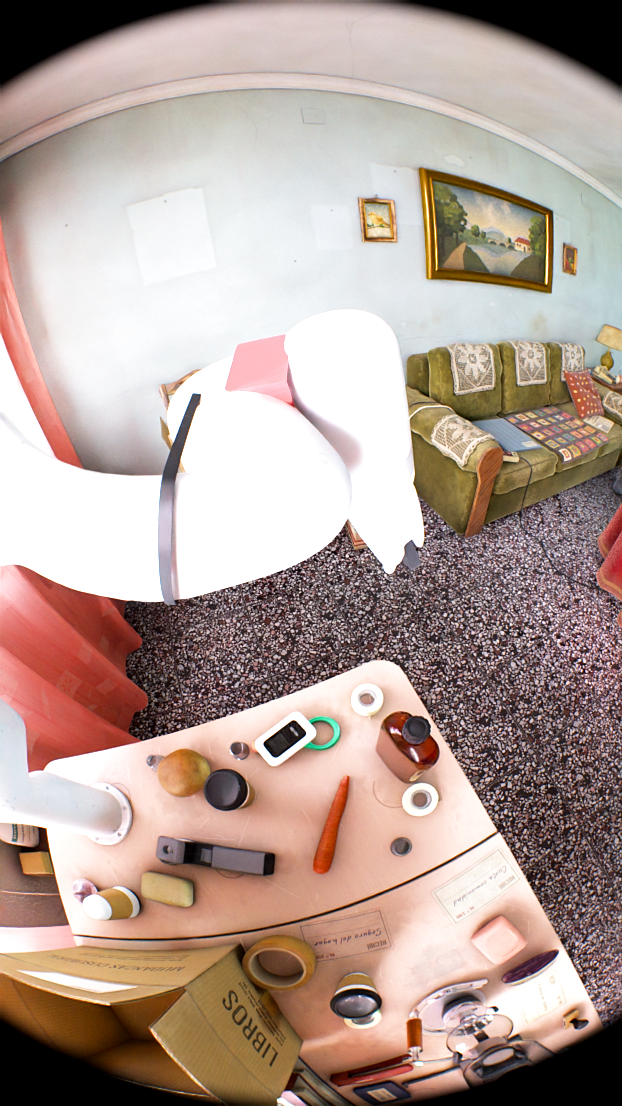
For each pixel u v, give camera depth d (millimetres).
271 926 328
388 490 262
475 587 1615
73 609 1189
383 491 262
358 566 1797
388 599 1636
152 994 99
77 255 920
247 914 336
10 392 885
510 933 232
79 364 1280
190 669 1482
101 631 1353
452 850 383
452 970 216
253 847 424
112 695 1160
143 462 1764
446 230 1333
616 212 1165
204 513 124
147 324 1299
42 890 405
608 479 2097
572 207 1199
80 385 1349
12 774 267
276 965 263
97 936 262
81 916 286
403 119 749
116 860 391
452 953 244
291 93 566
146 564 126
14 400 914
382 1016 162
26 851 450
